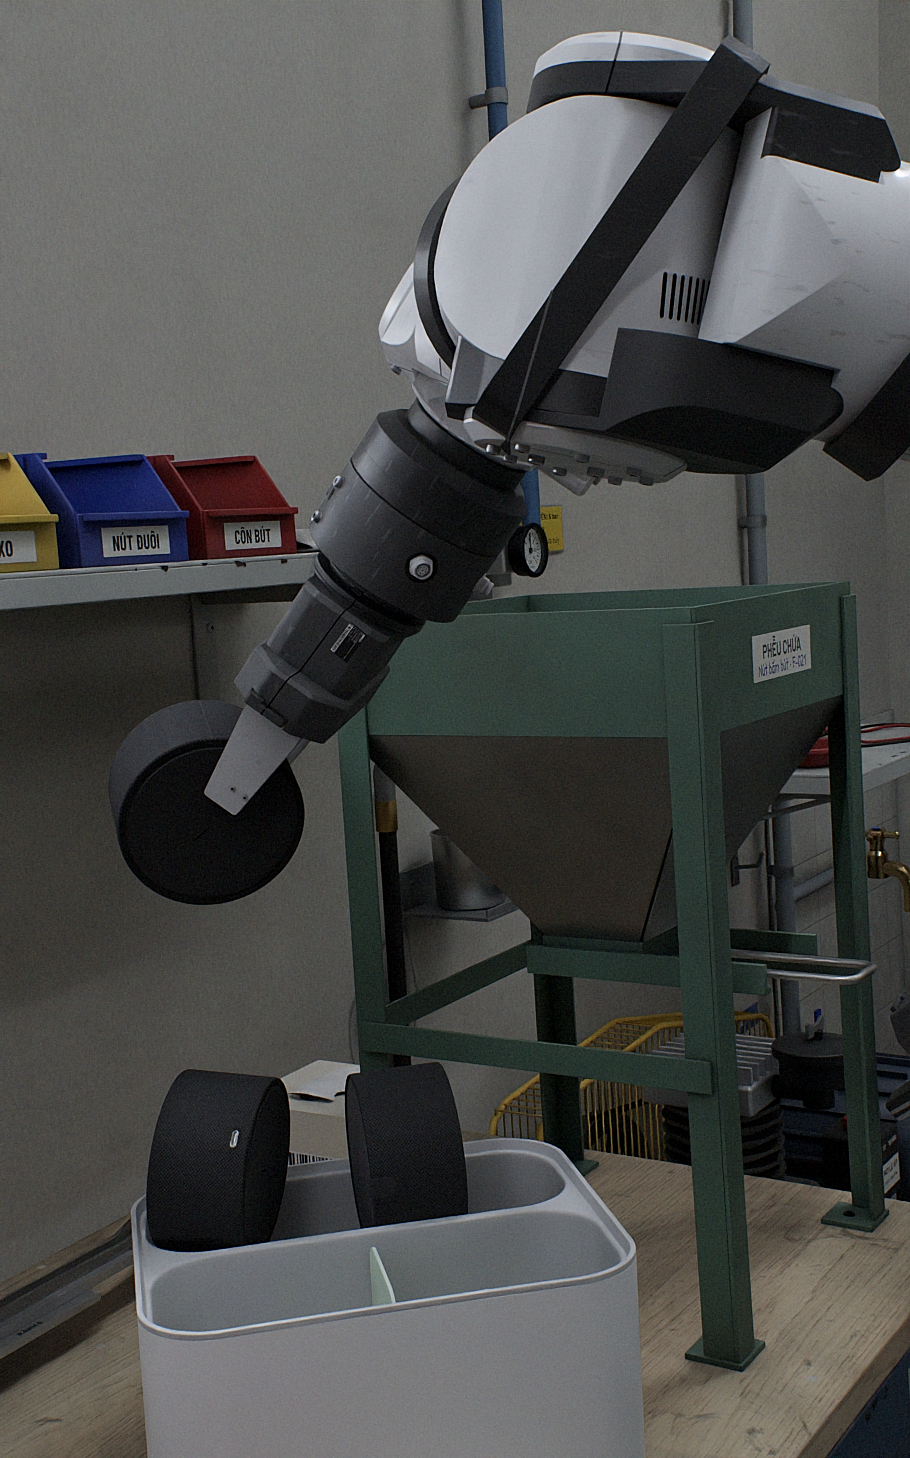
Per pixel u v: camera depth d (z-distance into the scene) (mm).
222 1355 862
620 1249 939
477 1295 883
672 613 1097
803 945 1267
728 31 2459
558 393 584
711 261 594
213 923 1559
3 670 1354
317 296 1684
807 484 2729
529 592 2022
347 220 1725
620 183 580
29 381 1378
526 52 2008
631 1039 2239
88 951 1431
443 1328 882
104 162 1448
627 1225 1363
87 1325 1257
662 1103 1861
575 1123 1490
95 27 1442
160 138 1504
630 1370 914
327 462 1698
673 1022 2087
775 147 564
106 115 1451
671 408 567
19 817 1368
